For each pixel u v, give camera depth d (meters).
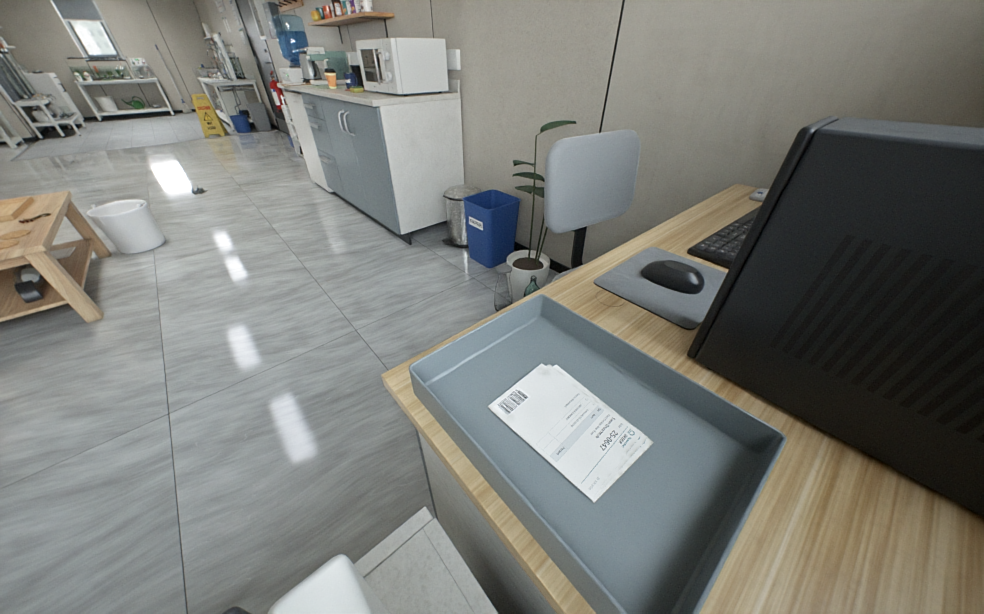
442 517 0.662
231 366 1.476
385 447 1.165
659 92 1.294
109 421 1.258
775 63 1.028
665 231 0.826
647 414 0.404
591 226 1.774
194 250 2.366
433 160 2.212
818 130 0.294
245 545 0.935
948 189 0.254
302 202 3.125
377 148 2.033
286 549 0.927
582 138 1.038
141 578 0.878
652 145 1.388
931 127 0.292
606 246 1.751
